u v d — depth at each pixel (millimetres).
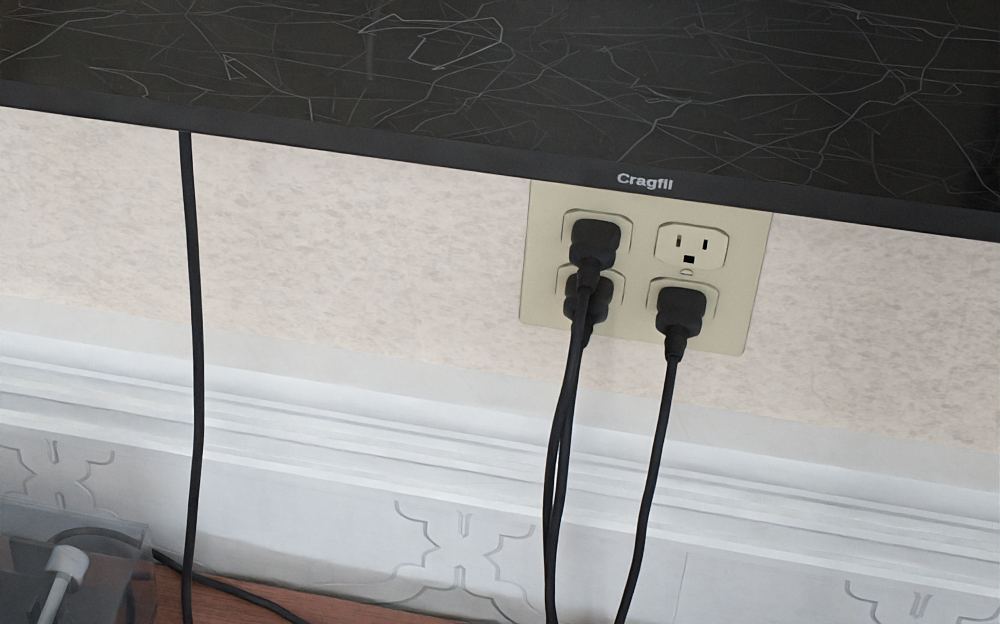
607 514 1195
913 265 1005
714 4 721
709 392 1108
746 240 1014
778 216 1005
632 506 1184
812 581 1196
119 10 797
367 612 1276
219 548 1332
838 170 760
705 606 1240
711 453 1103
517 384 1136
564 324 1091
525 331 1111
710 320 1059
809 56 726
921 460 1084
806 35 720
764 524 1165
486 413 1129
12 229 1162
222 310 1165
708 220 1011
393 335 1142
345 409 1156
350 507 1263
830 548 1164
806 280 1030
